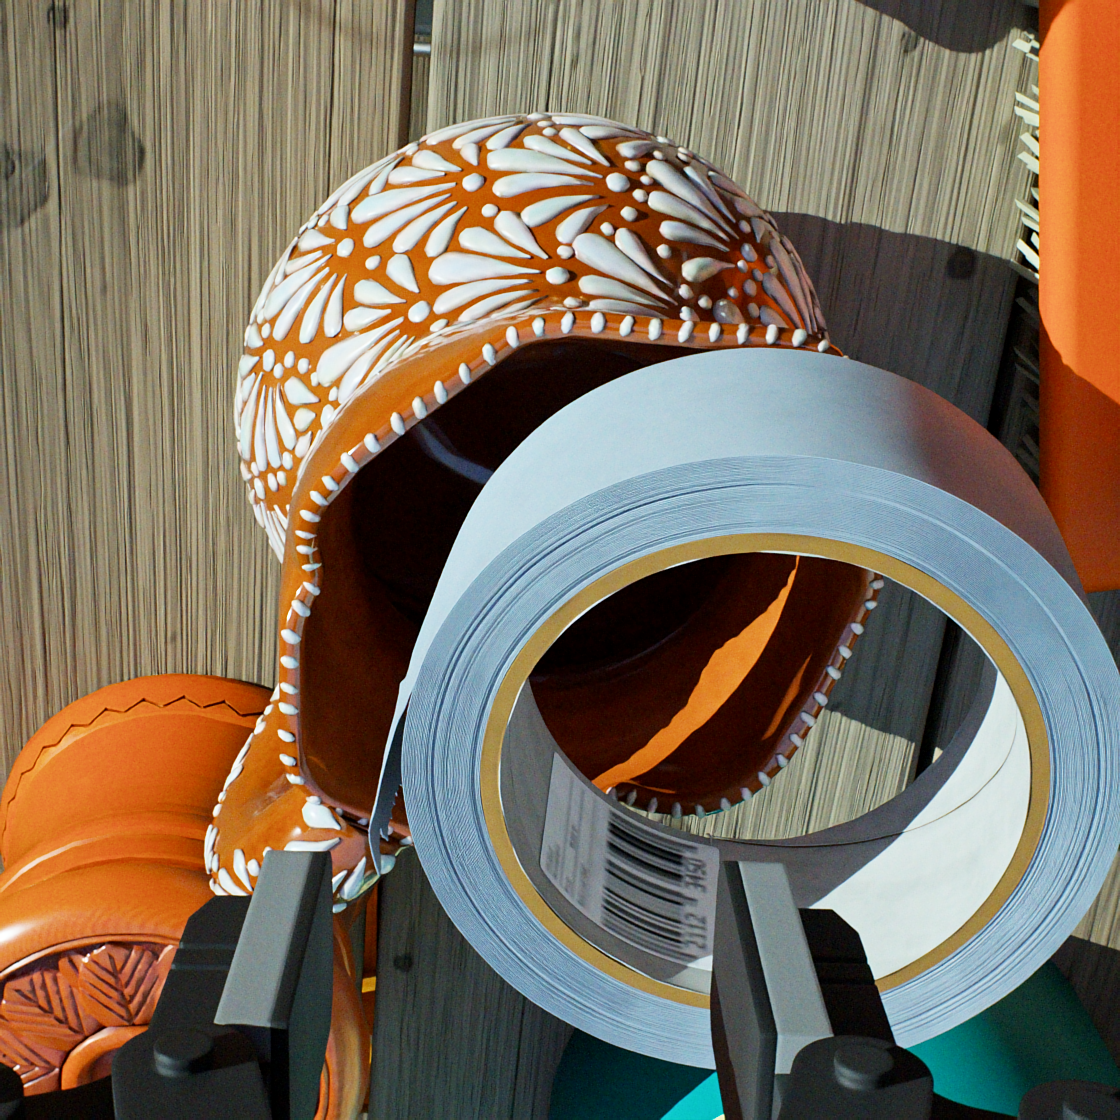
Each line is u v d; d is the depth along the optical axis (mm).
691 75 419
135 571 467
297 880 188
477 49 414
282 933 178
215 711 471
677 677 363
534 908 290
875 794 510
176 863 417
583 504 259
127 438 451
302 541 311
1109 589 440
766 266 373
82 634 474
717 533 260
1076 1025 499
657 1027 299
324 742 334
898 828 321
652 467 257
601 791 333
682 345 294
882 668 492
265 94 416
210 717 471
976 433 290
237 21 408
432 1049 542
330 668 341
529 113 421
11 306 435
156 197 425
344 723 341
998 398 470
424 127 978
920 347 452
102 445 451
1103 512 428
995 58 421
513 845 286
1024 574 260
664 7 412
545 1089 551
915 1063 158
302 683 323
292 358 368
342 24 410
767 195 433
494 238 353
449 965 528
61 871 417
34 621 472
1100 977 543
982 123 428
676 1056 302
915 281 444
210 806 440
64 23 407
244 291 436
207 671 481
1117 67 382
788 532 259
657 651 374
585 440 279
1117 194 394
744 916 184
